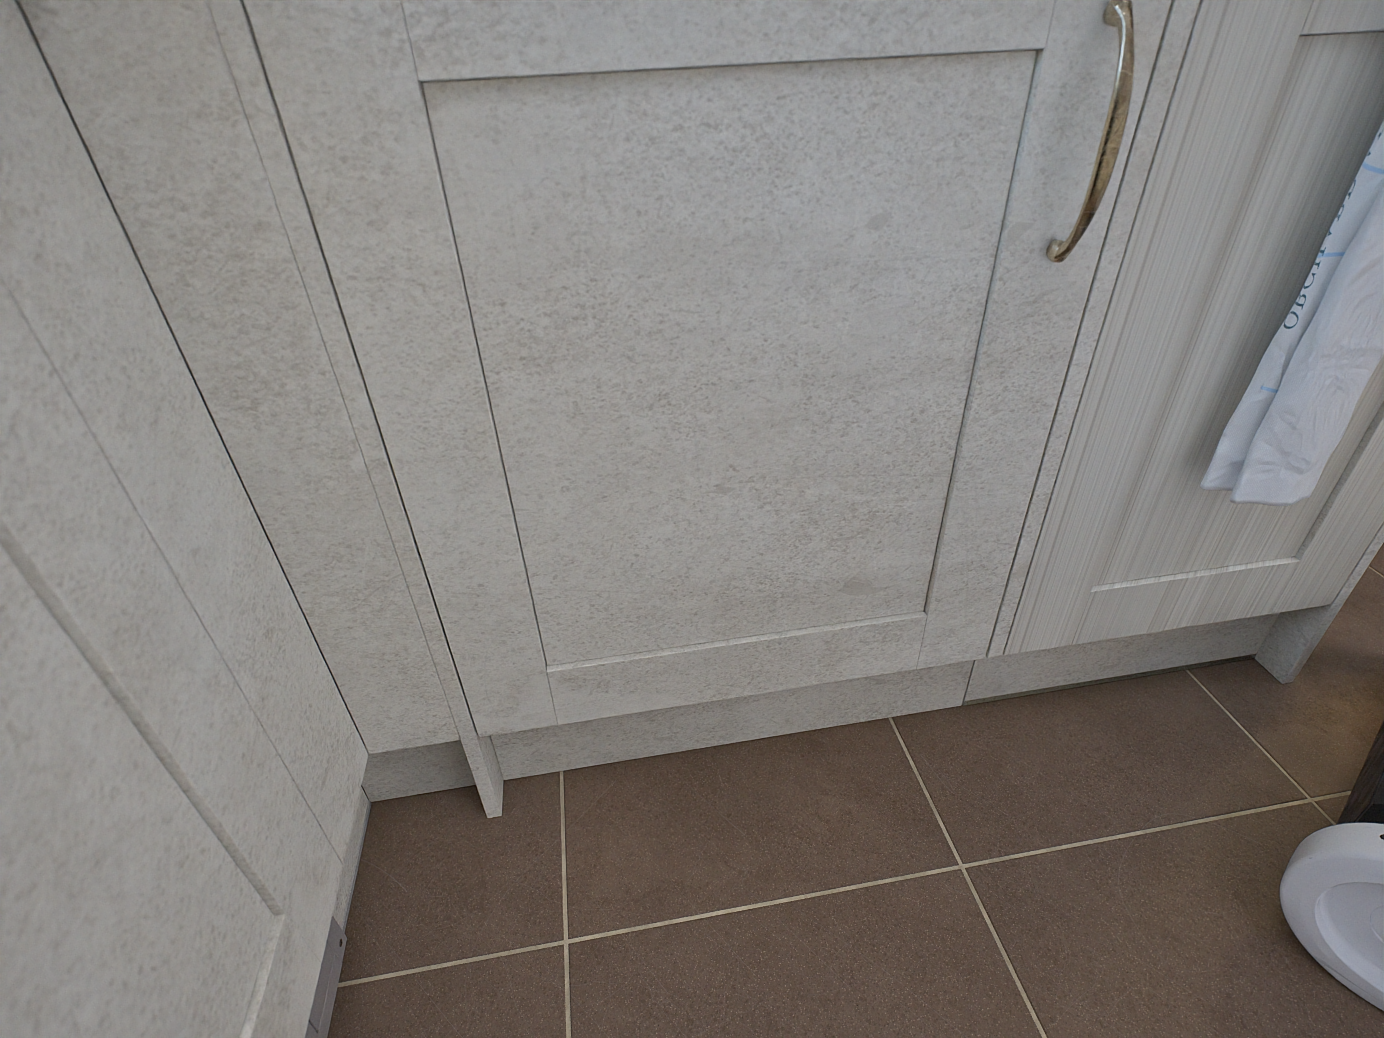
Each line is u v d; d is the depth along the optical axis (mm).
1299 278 665
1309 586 917
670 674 814
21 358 382
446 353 566
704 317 592
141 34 428
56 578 387
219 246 498
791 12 476
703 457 668
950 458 716
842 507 728
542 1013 732
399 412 587
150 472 479
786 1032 712
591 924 800
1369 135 598
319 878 649
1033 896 809
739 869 844
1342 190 622
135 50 432
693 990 744
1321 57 556
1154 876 822
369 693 755
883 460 704
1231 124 566
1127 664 1031
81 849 390
